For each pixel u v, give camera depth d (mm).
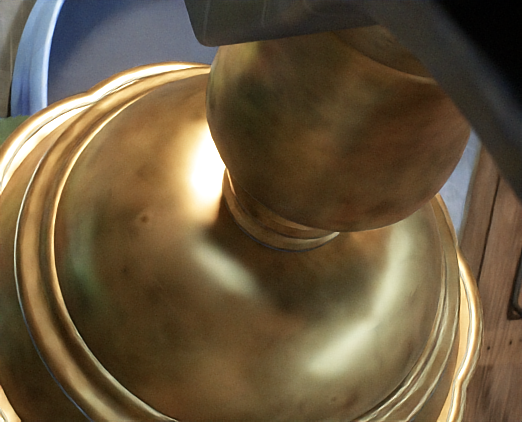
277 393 189
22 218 208
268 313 185
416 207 163
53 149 214
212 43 144
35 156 223
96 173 198
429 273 202
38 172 212
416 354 205
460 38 57
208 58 547
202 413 192
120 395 195
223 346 185
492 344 1986
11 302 206
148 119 199
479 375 1973
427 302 202
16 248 206
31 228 207
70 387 197
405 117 142
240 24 128
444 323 217
